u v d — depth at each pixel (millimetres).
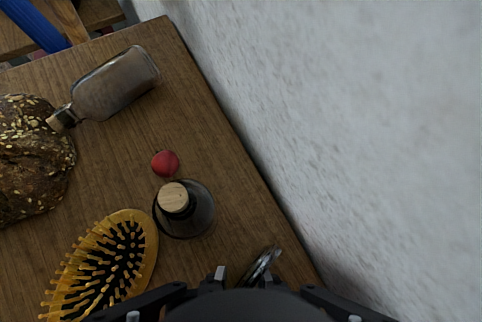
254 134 220
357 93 90
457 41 56
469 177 68
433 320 111
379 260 129
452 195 75
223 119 265
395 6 65
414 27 63
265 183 251
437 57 61
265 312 60
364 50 79
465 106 61
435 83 64
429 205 84
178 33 305
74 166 242
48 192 220
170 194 139
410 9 62
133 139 253
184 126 261
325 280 230
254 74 162
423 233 93
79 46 280
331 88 101
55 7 297
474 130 61
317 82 108
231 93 225
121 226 217
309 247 227
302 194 183
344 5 78
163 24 295
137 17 649
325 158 131
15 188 207
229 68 199
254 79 165
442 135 69
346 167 117
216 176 248
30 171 213
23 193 210
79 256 205
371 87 83
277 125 166
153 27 293
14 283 212
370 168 102
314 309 72
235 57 177
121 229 216
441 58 61
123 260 207
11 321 204
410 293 118
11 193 206
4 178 203
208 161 252
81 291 198
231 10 149
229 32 167
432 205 83
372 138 94
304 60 109
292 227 248
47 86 264
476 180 66
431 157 75
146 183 242
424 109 70
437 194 79
